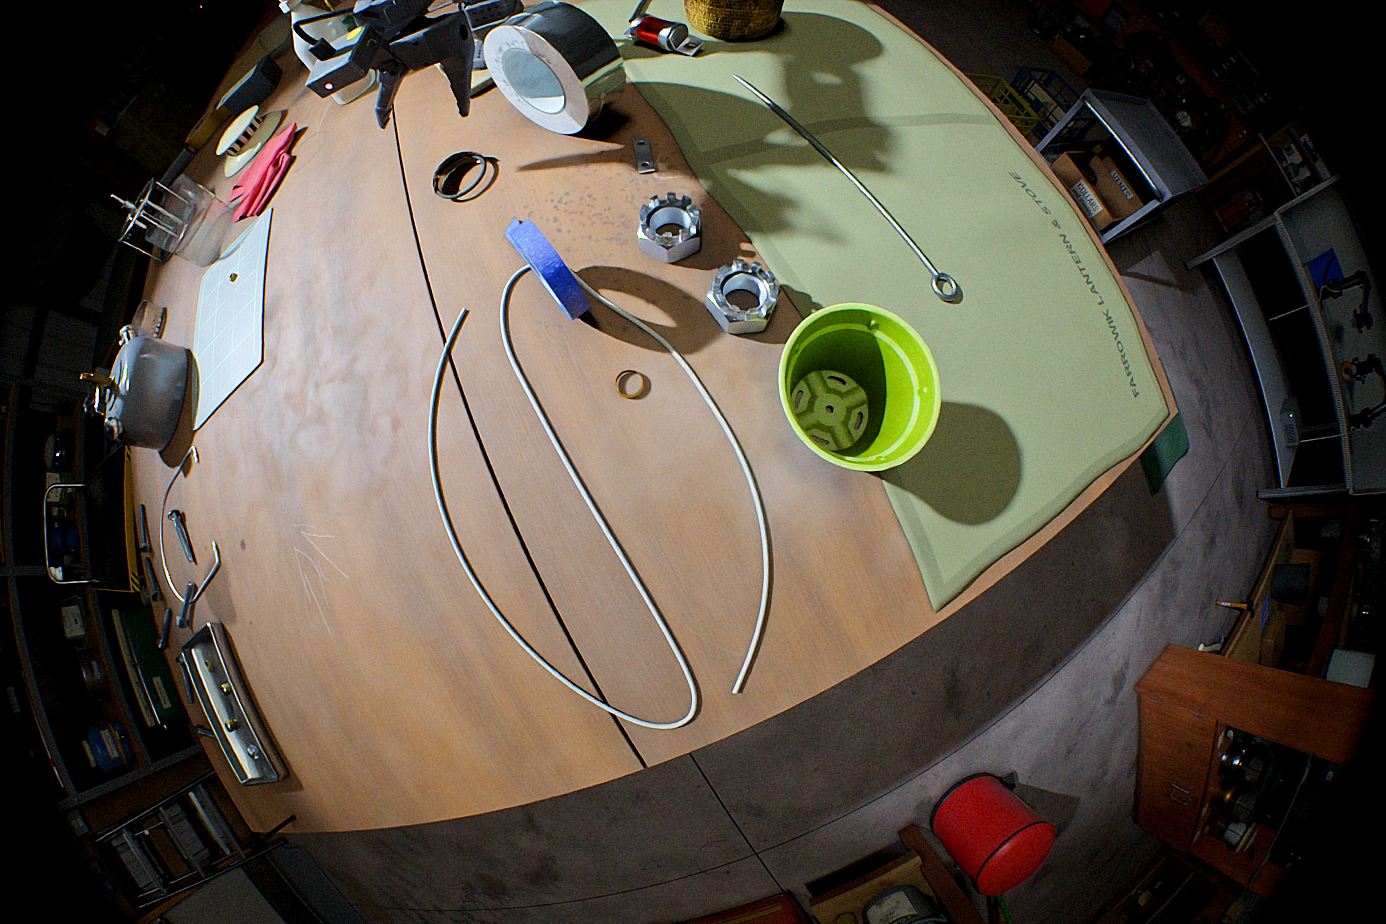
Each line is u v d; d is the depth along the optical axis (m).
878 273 0.315
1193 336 1.205
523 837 1.104
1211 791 0.567
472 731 0.298
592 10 0.342
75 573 0.475
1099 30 1.053
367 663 0.300
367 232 0.324
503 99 0.333
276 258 0.326
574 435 0.311
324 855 1.074
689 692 0.300
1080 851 1.058
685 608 0.303
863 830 1.102
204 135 0.334
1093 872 1.038
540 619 0.303
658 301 0.316
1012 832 0.767
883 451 0.242
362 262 0.322
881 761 1.119
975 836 0.856
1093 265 0.319
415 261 0.321
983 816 0.897
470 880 1.086
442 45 0.170
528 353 0.314
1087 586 1.144
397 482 0.309
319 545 0.306
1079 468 0.306
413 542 0.307
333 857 1.076
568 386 0.313
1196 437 1.174
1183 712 0.790
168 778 0.691
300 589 0.304
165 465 0.313
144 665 0.764
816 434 0.308
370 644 0.302
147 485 0.311
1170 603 1.131
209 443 0.313
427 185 0.327
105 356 0.816
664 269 0.318
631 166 0.325
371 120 0.337
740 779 1.119
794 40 0.337
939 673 1.134
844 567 0.305
